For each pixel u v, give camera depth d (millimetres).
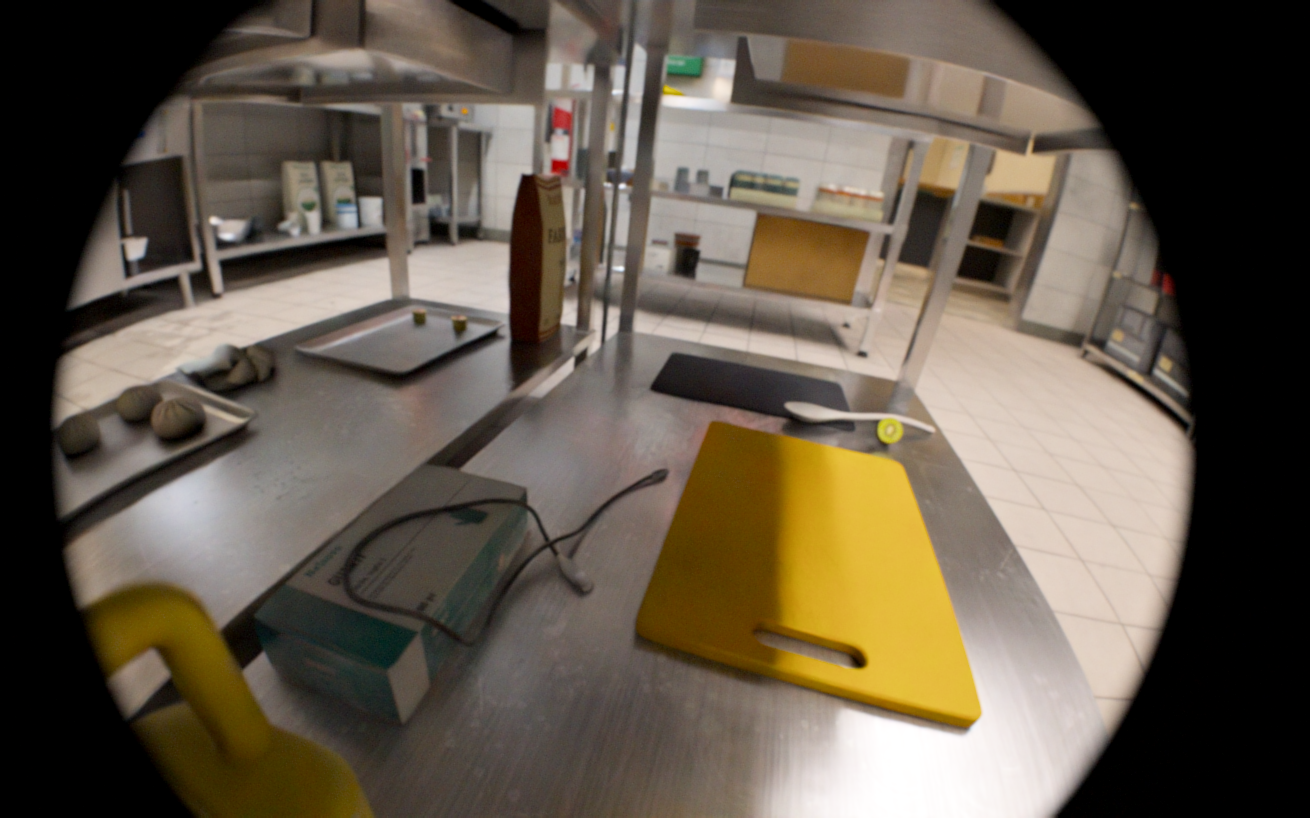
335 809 175
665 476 661
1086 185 2700
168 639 141
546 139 3429
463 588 388
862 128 1716
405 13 557
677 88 3174
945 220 4845
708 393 933
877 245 3263
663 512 589
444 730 332
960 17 355
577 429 754
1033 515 1087
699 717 363
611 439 737
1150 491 1269
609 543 530
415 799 288
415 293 2259
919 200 4913
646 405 861
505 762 318
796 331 2359
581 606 449
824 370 1145
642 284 2980
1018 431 1553
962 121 678
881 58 475
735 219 3448
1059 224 2864
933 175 7475
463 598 391
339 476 615
